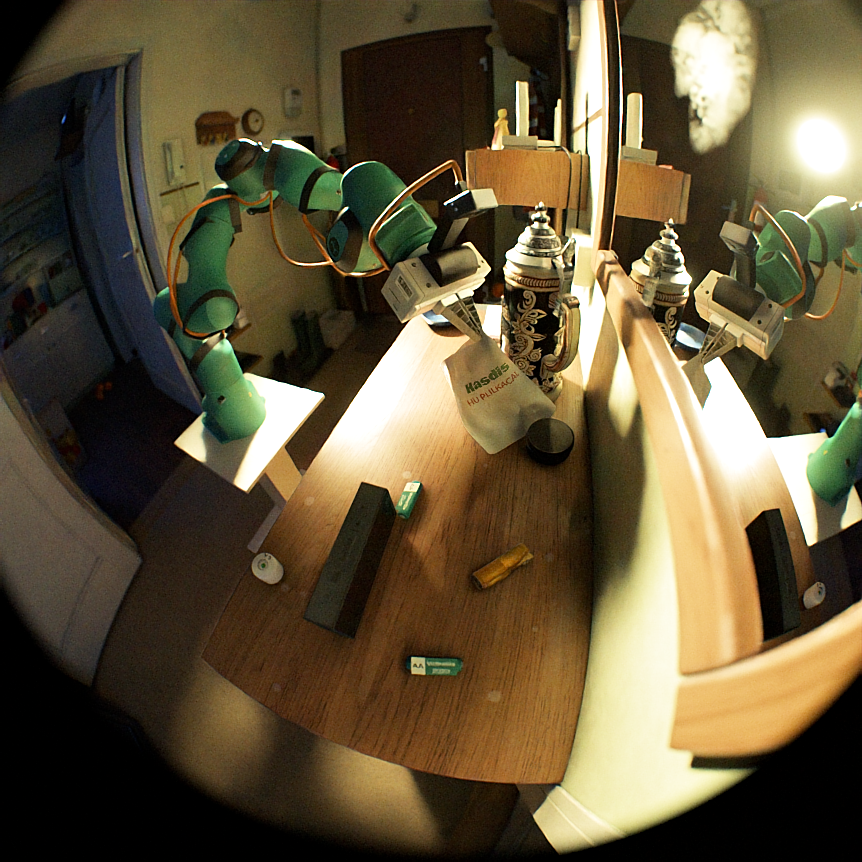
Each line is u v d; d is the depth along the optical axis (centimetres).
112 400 153.7
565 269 36.5
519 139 60.6
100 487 90.3
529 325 42.8
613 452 30.7
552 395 48.9
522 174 60.8
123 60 40.8
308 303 211.0
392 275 38.8
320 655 18.8
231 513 103.1
